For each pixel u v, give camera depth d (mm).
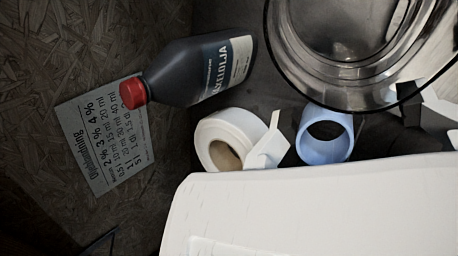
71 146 280
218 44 240
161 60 211
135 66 321
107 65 280
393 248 50
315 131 303
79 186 328
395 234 52
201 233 101
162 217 612
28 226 271
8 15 167
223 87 292
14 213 248
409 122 87
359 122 252
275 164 131
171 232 114
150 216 557
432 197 51
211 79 256
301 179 86
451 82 165
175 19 333
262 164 114
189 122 506
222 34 257
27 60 190
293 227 76
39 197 268
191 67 220
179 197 128
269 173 99
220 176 118
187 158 572
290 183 88
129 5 257
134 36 292
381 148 243
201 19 344
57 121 251
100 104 294
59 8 191
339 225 65
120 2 244
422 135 201
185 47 213
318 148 128
